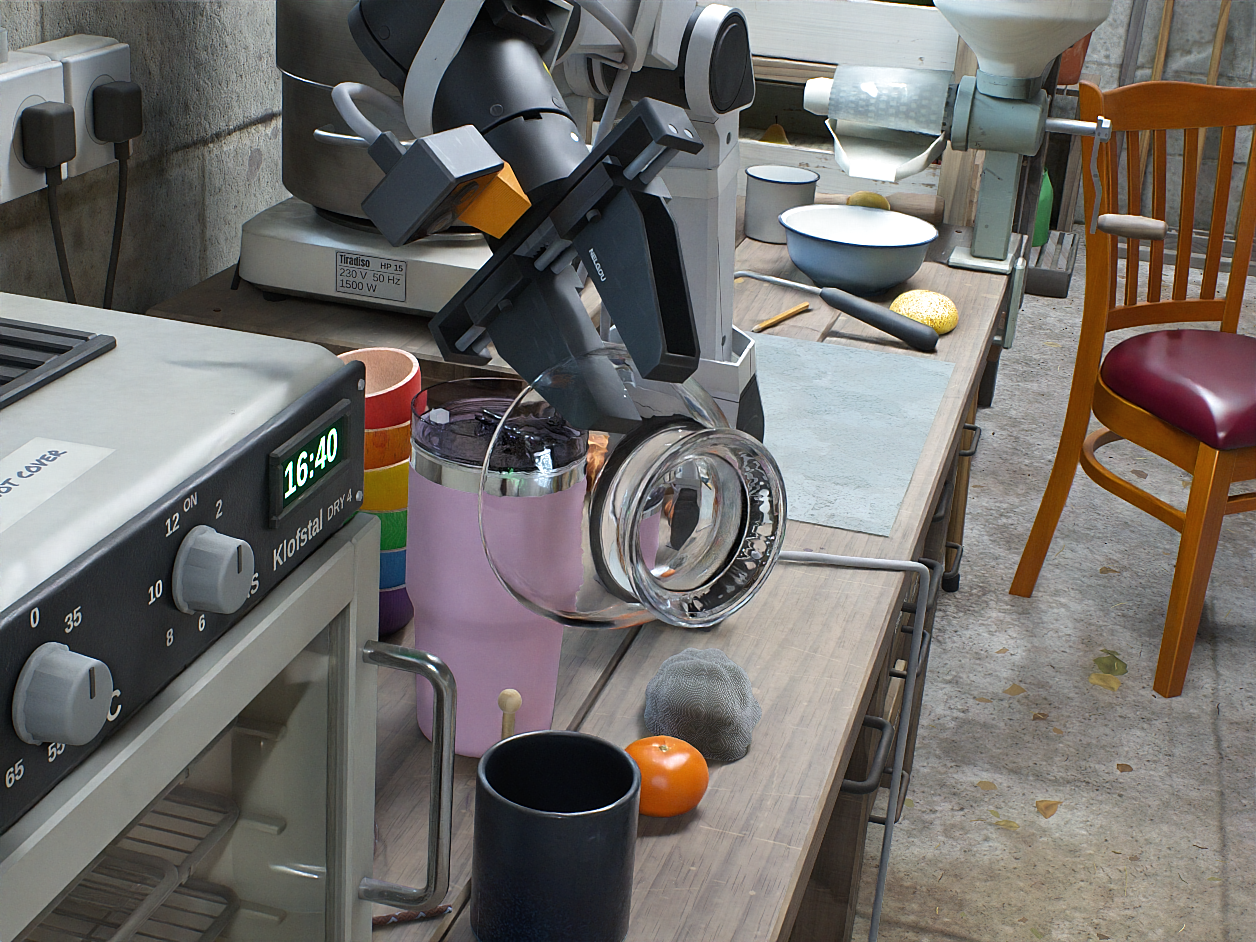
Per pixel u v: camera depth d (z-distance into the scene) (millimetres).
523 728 1077
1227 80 5535
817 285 2051
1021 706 2857
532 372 774
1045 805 2591
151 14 1474
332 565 731
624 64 975
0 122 1222
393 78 830
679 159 1128
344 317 1447
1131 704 2888
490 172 737
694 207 1140
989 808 2576
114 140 1329
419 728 1110
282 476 677
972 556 3372
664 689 1108
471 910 914
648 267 735
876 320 1865
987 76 2081
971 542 3431
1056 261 5219
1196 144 3098
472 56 791
